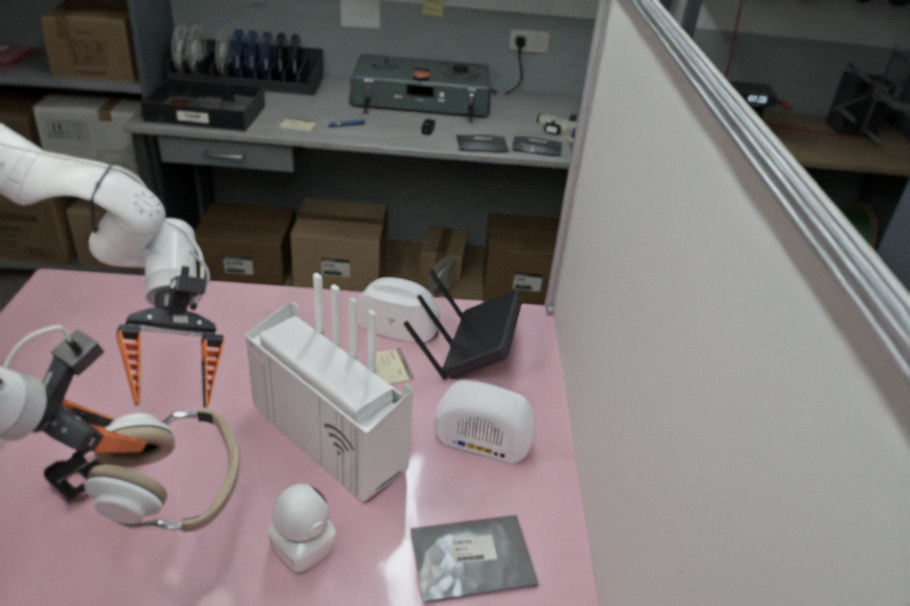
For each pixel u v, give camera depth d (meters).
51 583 1.101
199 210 3.250
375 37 2.820
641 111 1.105
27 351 1.523
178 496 1.255
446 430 1.377
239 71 2.663
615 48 1.317
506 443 1.349
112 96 2.776
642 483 0.964
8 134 1.033
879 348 0.471
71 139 2.718
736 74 2.884
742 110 0.711
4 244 2.983
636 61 1.159
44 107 2.653
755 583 0.621
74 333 0.884
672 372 0.875
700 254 0.810
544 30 2.798
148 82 2.603
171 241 1.152
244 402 1.453
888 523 0.447
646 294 1.006
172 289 1.061
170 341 1.587
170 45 2.779
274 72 2.731
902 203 0.999
